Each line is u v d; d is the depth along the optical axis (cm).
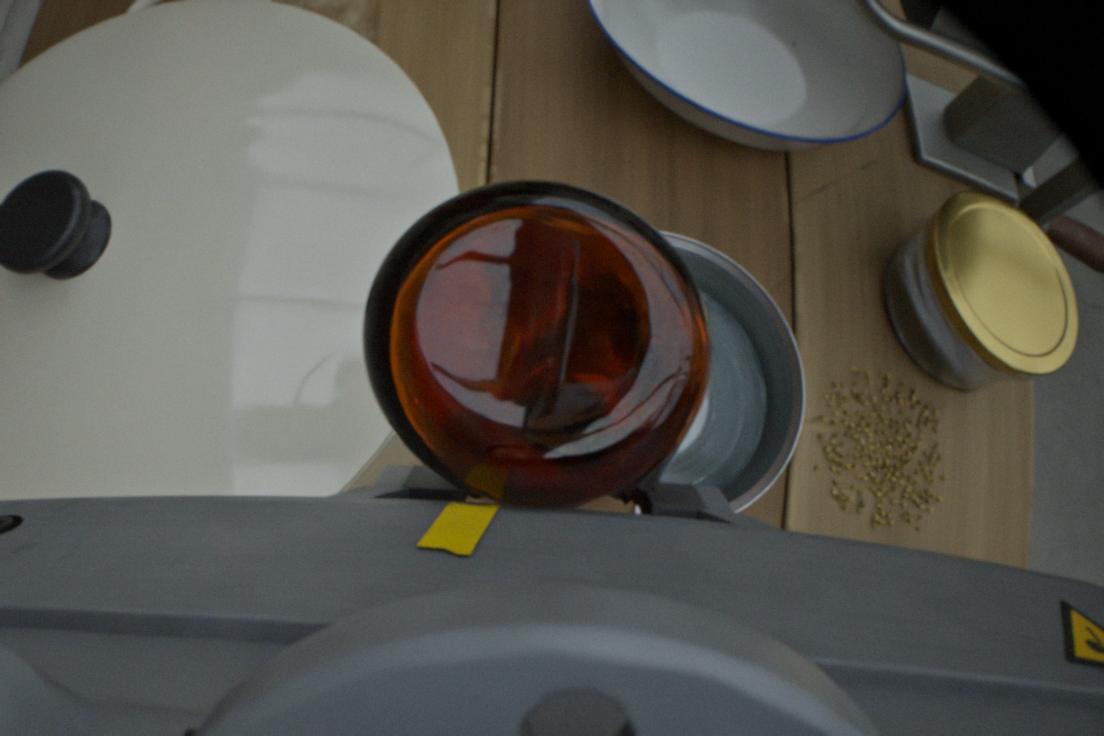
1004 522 30.0
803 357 31.6
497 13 32.1
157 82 23.2
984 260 21.8
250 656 7.5
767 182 30.2
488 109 32.7
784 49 27.7
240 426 25.4
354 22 33.0
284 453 25.7
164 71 23.2
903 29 14.7
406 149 23.2
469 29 31.8
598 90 31.2
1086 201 80.1
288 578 8.3
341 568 8.5
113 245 23.9
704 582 7.9
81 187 21.4
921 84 25.1
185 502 10.5
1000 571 8.3
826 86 27.1
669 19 28.9
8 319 25.4
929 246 23.0
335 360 24.6
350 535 9.2
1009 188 25.1
